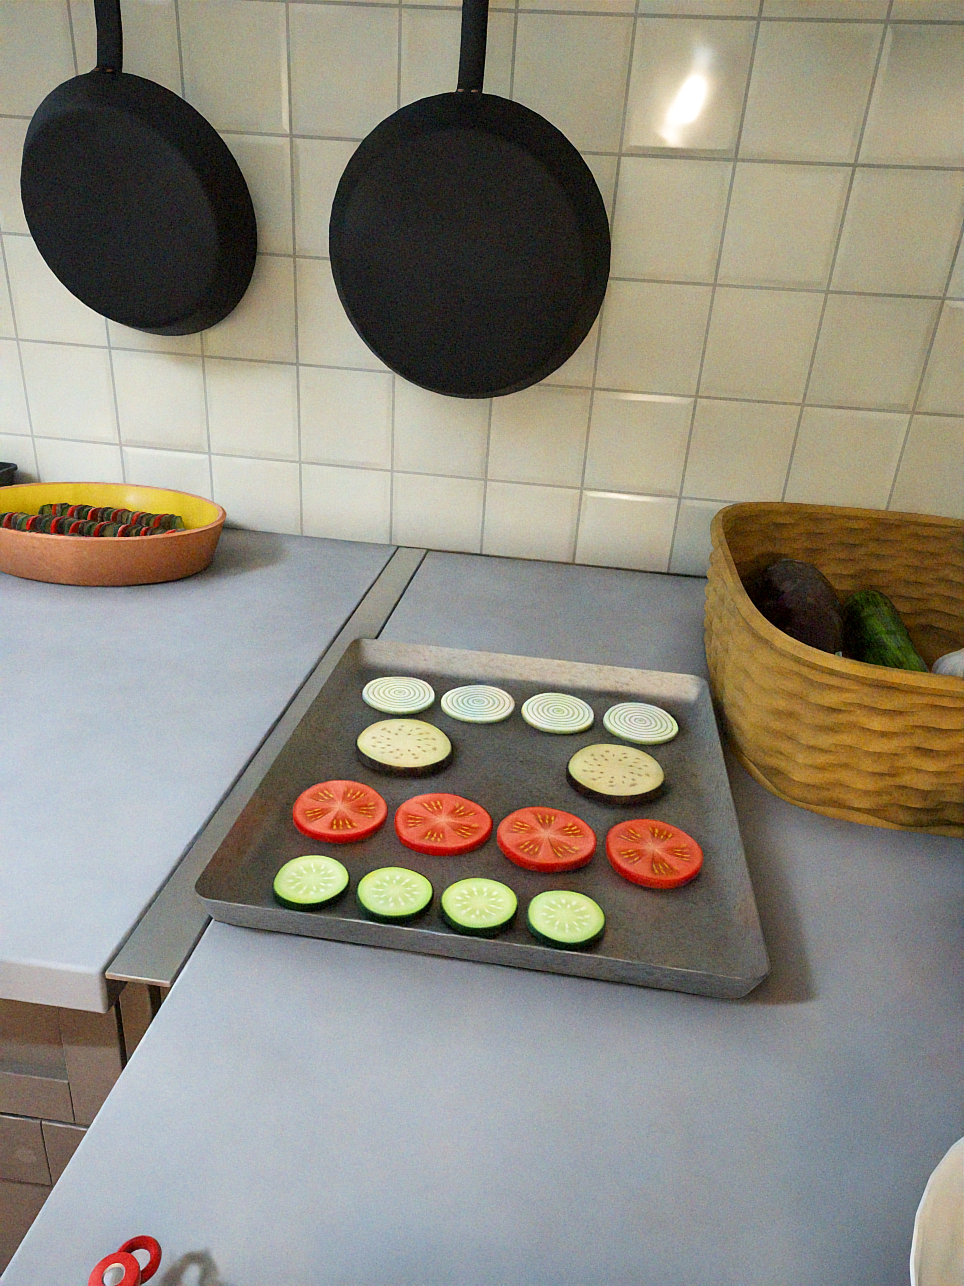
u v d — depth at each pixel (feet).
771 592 2.624
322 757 2.104
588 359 3.161
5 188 3.205
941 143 2.770
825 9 2.678
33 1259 1.089
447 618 2.913
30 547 2.890
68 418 3.521
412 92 2.907
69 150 2.776
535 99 2.867
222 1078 1.321
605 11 2.751
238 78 2.961
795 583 2.601
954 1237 1.034
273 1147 1.229
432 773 2.069
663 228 2.963
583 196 2.689
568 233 2.691
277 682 2.444
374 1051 1.377
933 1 2.638
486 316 2.869
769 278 2.980
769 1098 1.345
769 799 2.066
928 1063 1.423
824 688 1.898
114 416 3.491
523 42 2.811
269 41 2.906
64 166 2.806
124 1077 1.314
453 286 2.830
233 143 3.041
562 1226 1.156
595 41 2.784
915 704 1.834
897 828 1.987
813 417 3.137
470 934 1.588
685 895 1.735
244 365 3.339
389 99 2.924
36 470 3.630
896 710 1.859
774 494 3.262
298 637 2.714
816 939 1.657
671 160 2.883
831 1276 1.124
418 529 3.506
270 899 1.658
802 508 2.936
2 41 3.018
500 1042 1.405
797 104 2.779
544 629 2.878
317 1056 1.363
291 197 3.083
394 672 2.523
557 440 3.290
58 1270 1.079
